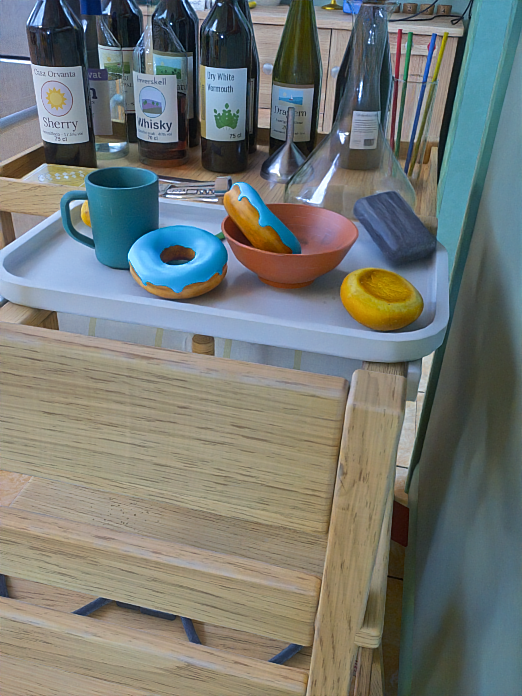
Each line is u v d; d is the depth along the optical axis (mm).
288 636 365
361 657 865
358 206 729
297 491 305
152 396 296
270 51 2087
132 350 291
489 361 766
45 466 338
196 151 1096
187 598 368
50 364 300
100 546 363
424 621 962
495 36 1852
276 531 646
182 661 403
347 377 930
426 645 907
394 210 715
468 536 723
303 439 288
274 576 348
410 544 1262
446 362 1211
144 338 968
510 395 625
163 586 368
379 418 265
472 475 757
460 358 1025
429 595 952
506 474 589
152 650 407
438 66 890
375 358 541
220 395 286
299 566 611
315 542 636
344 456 280
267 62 2106
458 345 1076
